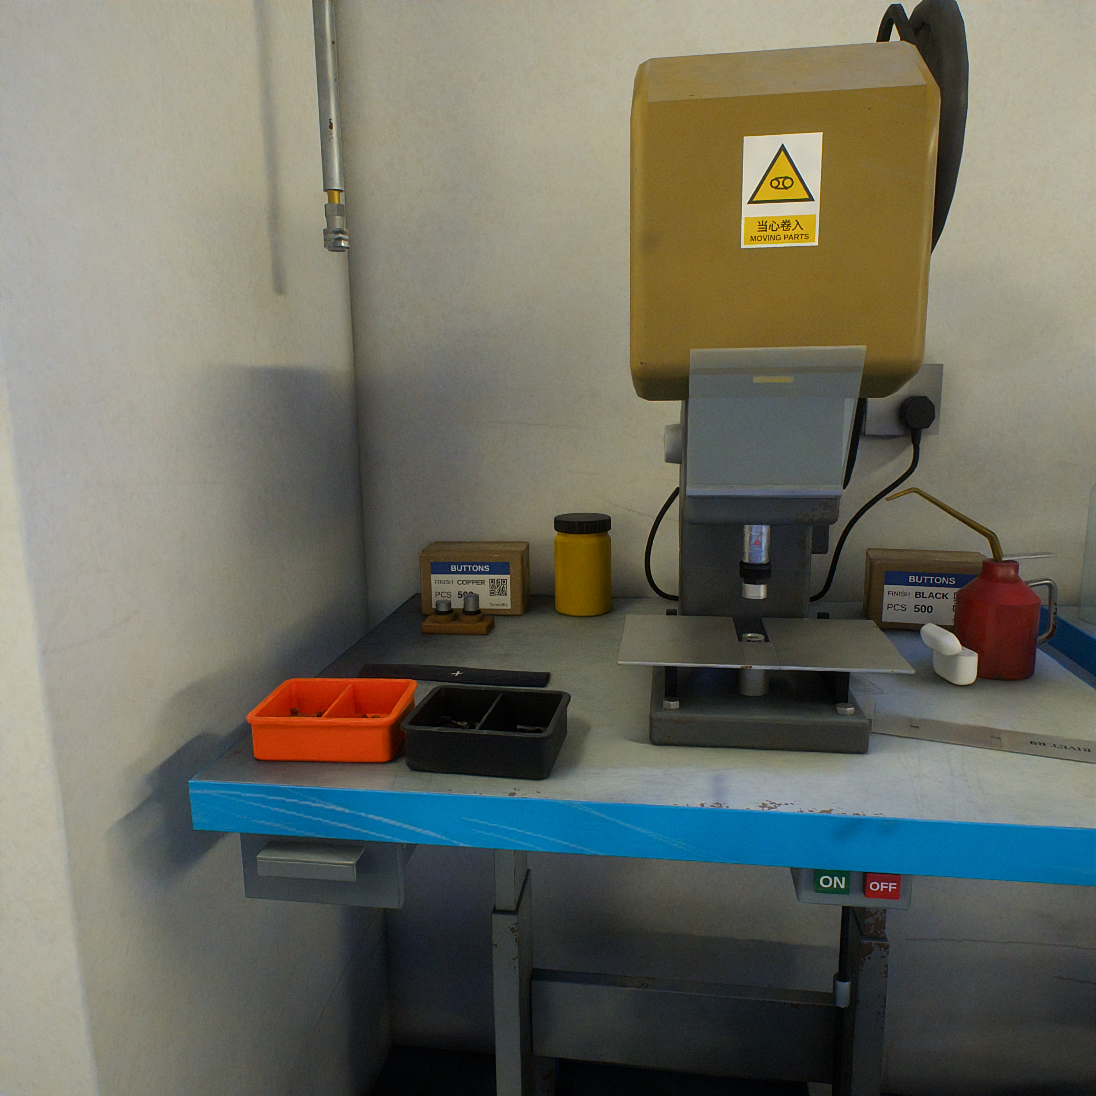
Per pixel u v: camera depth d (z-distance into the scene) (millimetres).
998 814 576
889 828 574
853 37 1033
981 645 832
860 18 1028
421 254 1154
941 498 1117
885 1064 1278
